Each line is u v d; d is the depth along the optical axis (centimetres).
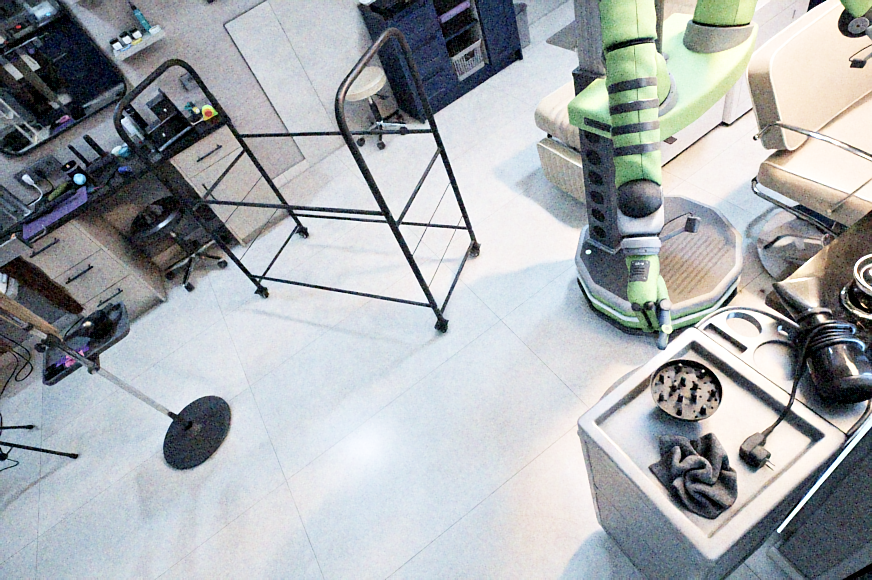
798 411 92.8
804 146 175.3
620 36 80.4
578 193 251.5
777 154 176.9
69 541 233.4
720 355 103.7
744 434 95.8
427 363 232.5
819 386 90.9
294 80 331.8
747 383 99.8
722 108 257.4
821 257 110.0
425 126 357.9
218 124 279.6
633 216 88.1
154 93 295.1
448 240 278.5
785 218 218.4
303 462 220.5
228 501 220.1
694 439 97.9
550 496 180.3
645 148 83.1
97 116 286.8
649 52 80.6
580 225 255.2
